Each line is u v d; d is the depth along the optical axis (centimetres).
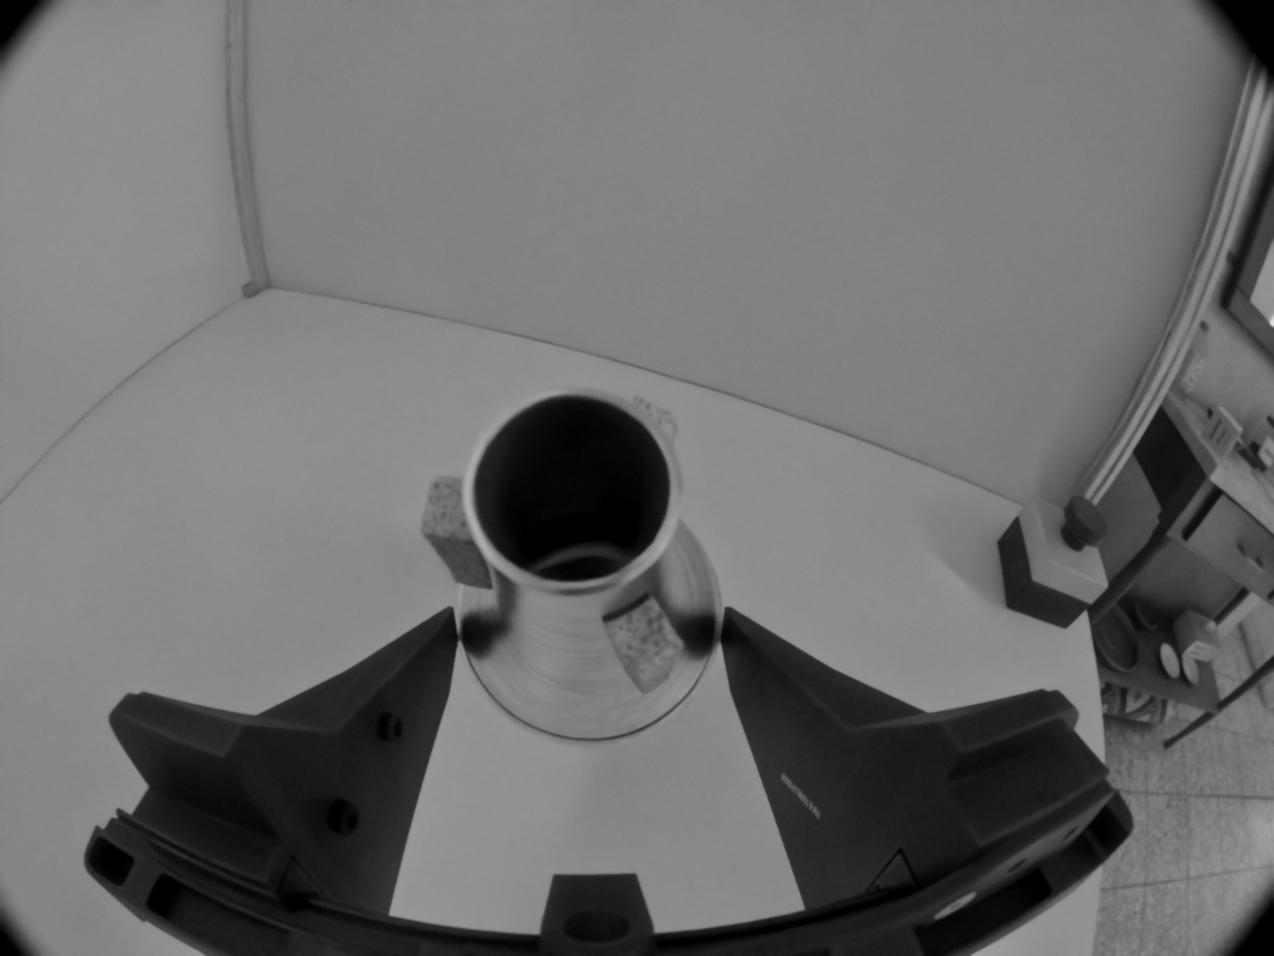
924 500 35.5
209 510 28.1
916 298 30.9
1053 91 16.1
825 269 32.6
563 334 45.1
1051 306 25.9
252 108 37.1
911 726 5.4
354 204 43.0
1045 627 27.1
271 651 22.1
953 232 26.7
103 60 15.1
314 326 47.4
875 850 5.6
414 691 9.1
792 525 32.4
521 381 41.4
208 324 48.6
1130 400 25.6
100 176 24.0
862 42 20.6
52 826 8.9
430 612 25.5
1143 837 57.3
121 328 36.3
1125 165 16.1
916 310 31.5
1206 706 59.4
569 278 41.1
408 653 9.2
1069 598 25.2
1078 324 25.4
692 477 34.8
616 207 35.5
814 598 28.3
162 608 22.0
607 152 32.6
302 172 42.0
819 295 34.1
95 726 14.9
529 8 25.5
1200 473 41.4
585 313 42.8
